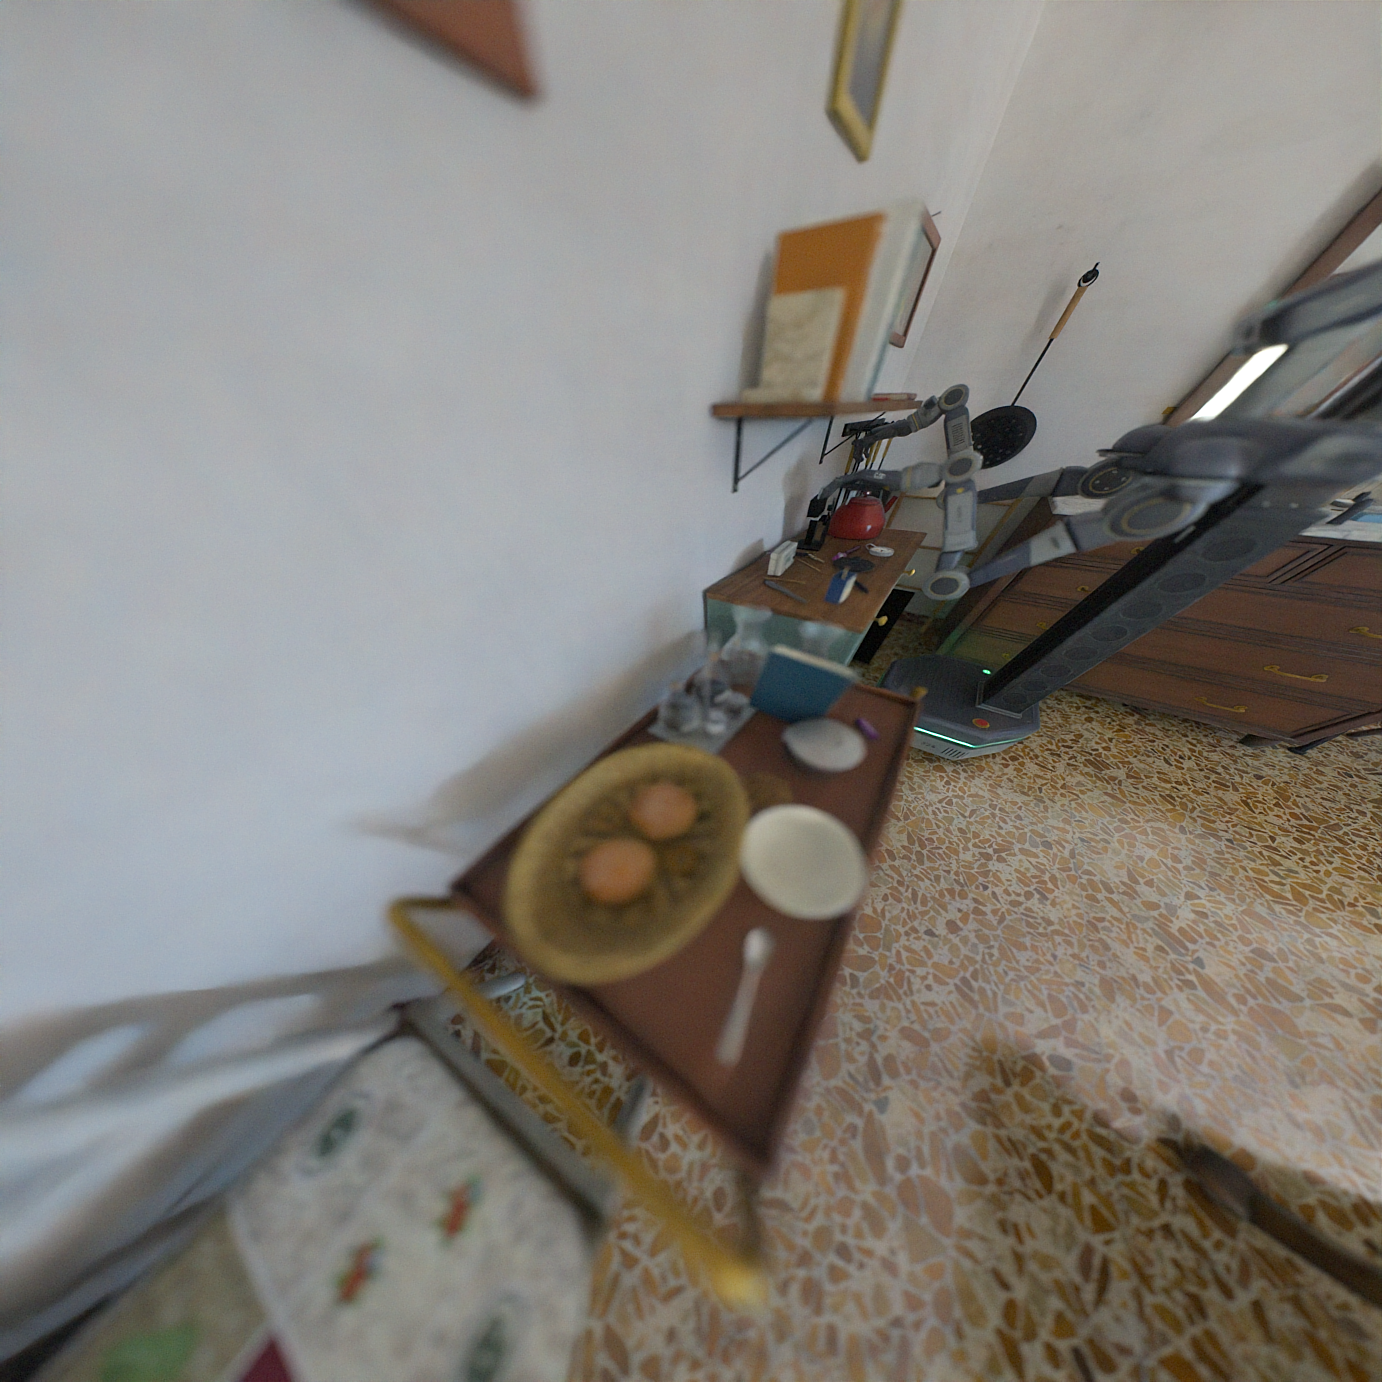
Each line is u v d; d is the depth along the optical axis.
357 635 0.308
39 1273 0.351
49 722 0.206
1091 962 0.802
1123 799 1.127
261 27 0.163
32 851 0.223
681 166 0.337
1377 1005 0.740
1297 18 0.681
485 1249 0.319
